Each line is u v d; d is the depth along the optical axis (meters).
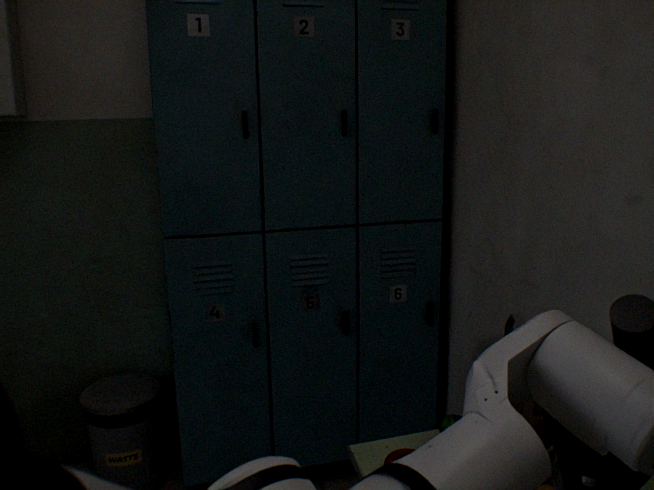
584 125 1.239
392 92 1.723
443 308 2.016
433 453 0.359
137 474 1.871
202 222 1.652
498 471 0.346
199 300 1.696
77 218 1.930
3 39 1.644
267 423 1.837
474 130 1.716
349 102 1.694
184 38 1.538
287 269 1.749
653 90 1.044
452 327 1.955
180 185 1.615
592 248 1.242
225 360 1.755
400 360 1.919
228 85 1.594
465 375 1.881
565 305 1.347
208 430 1.788
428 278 1.884
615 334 0.412
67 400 2.045
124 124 1.910
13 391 1.988
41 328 1.971
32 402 2.013
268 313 1.762
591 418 0.379
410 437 0.966
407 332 1.904
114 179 1.937
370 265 1.819
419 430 1.998
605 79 1.165
